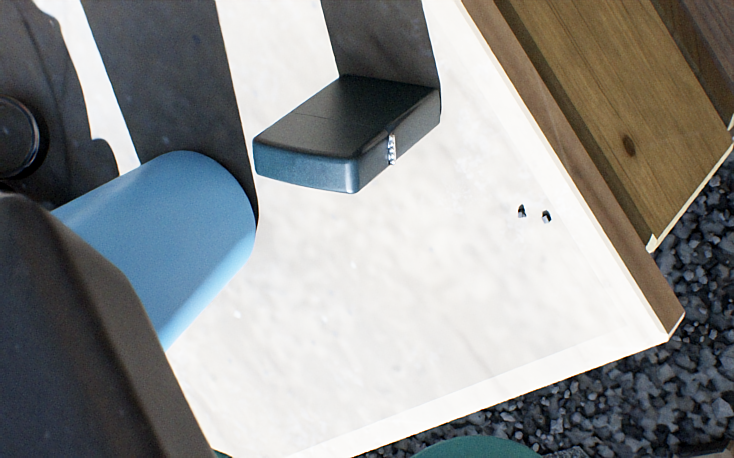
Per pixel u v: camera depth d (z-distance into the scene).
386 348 0.524
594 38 0.512
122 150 0.547
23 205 0.091
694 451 1.427
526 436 1.549
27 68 0.553
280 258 0.531
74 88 0.546
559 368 0.489
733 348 1.371
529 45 0.485
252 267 0.540
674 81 0.542
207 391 0.584
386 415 0.539
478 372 0.508
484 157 0.466
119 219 0.471
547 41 0.490
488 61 0.450
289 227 0.522
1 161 0.585
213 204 0.504
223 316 0.559
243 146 0.516
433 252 0.494
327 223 0.512
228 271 0.510
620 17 0.530
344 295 0.523
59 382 0.086
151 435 0.087
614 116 0.503
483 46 0.449
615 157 0.495
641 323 0.464
